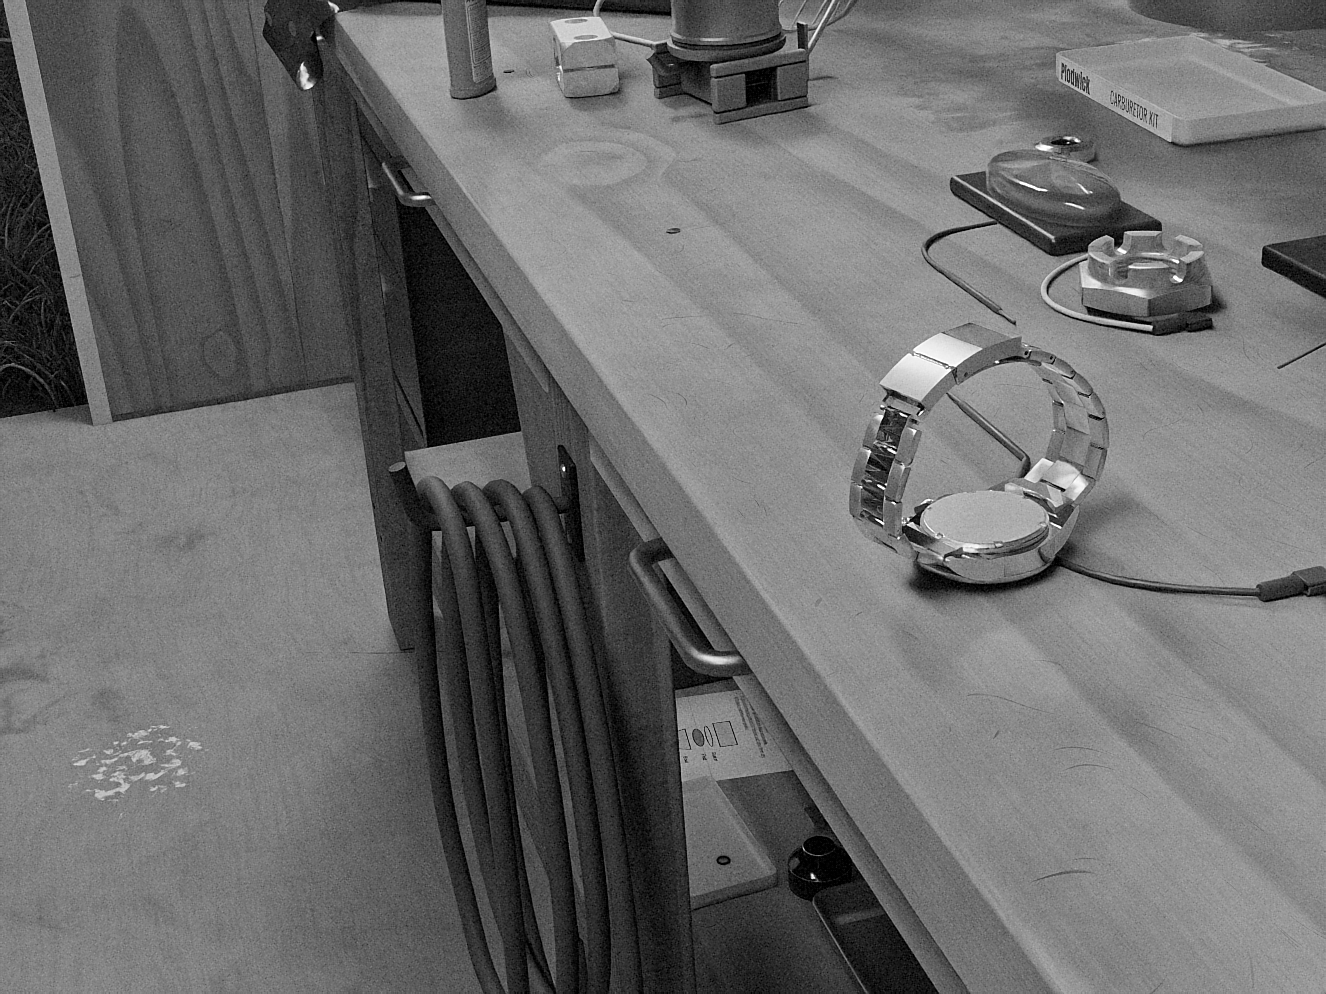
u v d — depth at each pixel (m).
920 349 0.506
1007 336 0.505
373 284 2.128
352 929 1.847
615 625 1.037
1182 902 0.399
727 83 0.968
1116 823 0.425
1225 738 0.452
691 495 0.592
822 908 1.449
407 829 1.989
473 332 2.397
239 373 3.062
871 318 0.715
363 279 2.122
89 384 3.001
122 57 2.818
